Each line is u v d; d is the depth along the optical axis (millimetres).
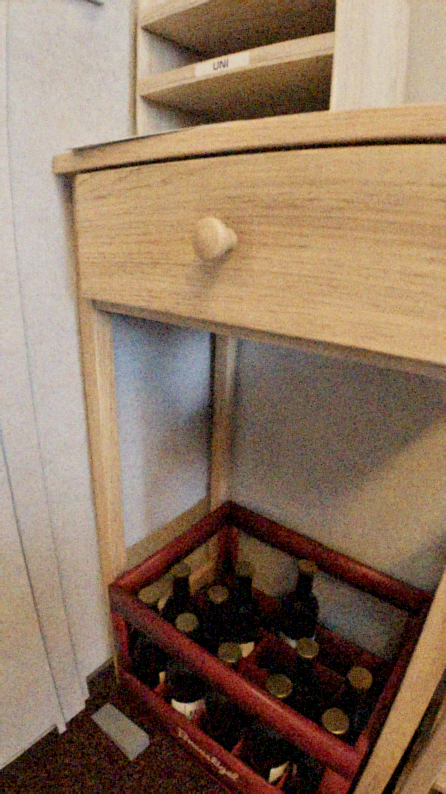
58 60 414
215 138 312
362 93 385
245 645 725
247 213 316
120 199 394
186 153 332
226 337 718
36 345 493
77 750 641
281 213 299
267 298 325
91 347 513
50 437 541
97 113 469
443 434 574
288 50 359
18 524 522
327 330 302
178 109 529
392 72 427
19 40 375
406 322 267
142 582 672
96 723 689
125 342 599
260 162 297
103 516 608
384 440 631
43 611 587
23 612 540
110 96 475
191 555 884
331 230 280
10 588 515
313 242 290
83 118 458
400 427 610
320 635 761
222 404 765
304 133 270
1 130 384
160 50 480
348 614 761
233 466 840
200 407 776
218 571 882
